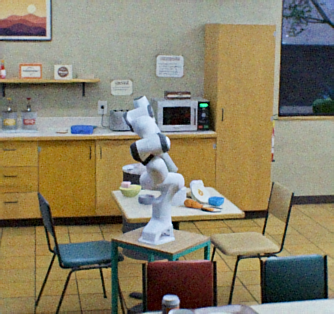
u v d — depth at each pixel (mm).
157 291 3267
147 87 7253
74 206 6734
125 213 4407
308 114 7703
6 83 6986
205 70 7261
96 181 6732
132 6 7085
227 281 5360
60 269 5575
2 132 6657
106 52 7115
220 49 6735
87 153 6670
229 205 4640
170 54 7238
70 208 6730
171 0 7146
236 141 6920
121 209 4520
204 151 6877
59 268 5598
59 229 6691
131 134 6703
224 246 4756
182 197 4622
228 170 6955
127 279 5375
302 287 3379
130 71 7193
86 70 7109
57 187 6672
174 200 4604
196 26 7238
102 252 4594
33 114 6830
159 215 4017
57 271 5528
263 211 7183
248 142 6944
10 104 7028
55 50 7019
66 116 7151
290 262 3363
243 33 6749
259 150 6979
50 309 4773
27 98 6832
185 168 6871
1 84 6979
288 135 7622
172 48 7231
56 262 5742
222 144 6899
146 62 7207
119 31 7104
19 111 7056
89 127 6663
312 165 7733
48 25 6953
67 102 7129
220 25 6695
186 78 7311
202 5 7213
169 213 4040
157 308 3266
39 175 6622
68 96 7121
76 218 6839
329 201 7837
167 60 7241
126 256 5913
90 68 7113
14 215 6642
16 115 6832
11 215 6637
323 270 3409
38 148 6572
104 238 6425
